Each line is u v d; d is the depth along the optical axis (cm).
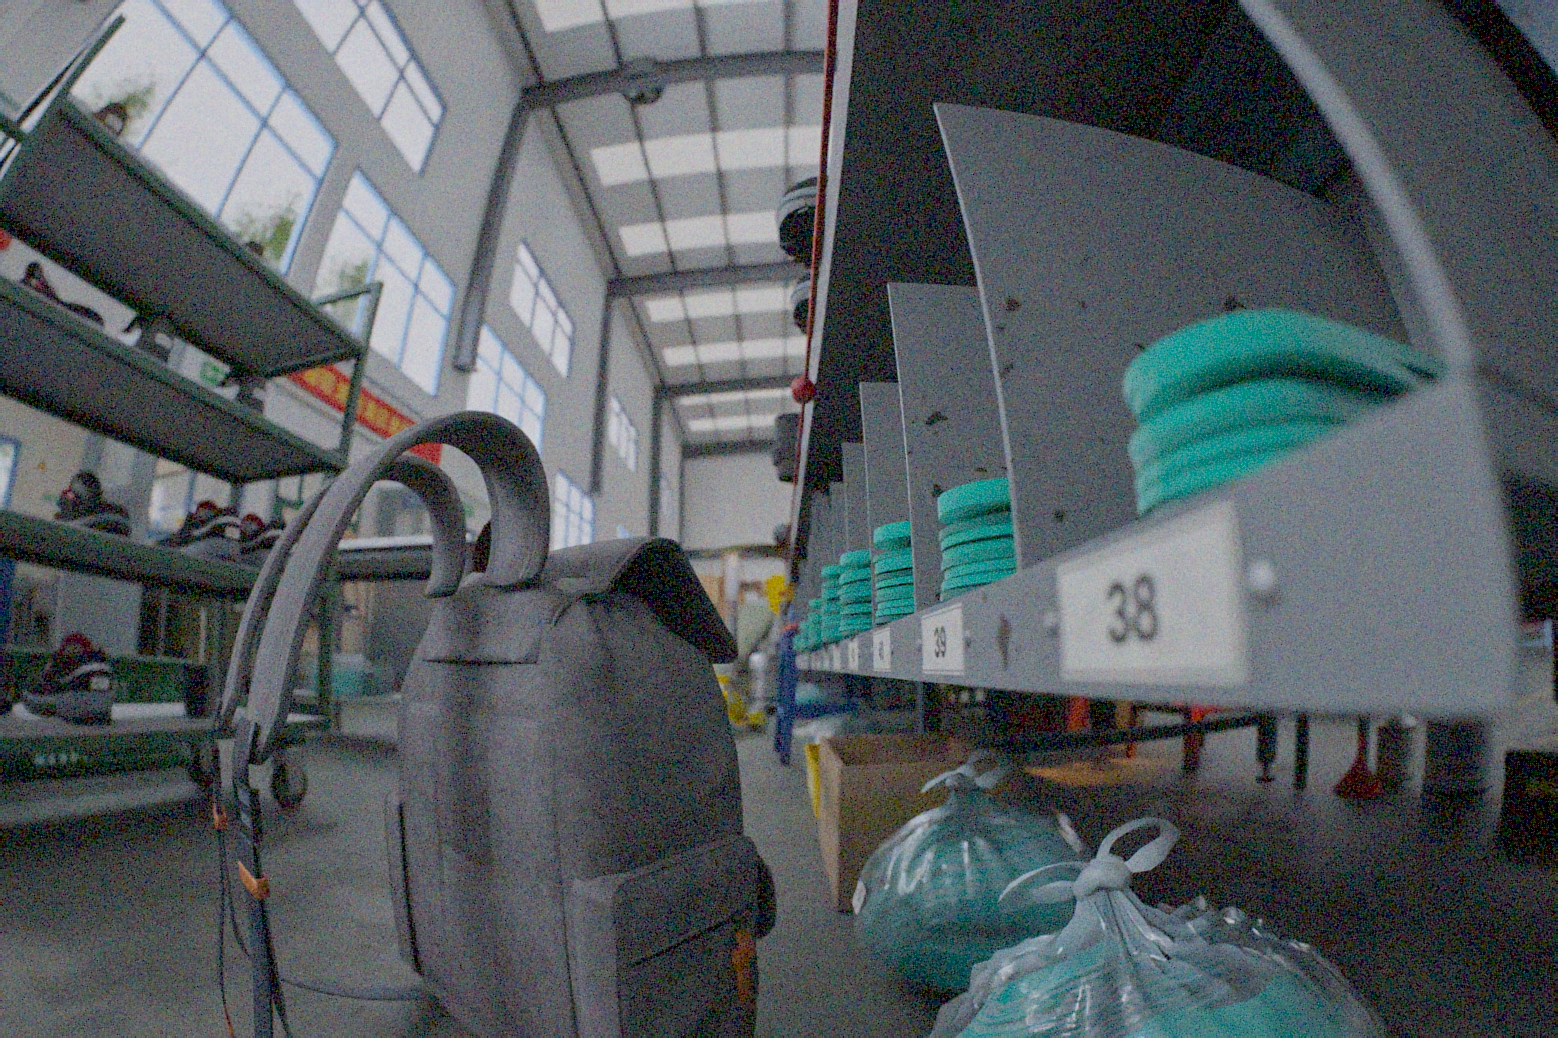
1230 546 6.9
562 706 34.7
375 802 119.5
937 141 37.6
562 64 714.7
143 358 63.1
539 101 732.5
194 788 102.9
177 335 98.1
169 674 119.4
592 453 1260.9
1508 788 39.6
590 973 30.9
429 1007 44.0
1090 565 11.4
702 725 40.8
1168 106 28.5
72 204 50.4
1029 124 19.0
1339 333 7.3
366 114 414.9
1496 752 66.1
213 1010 32.9
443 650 44.3
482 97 630.4
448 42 511.5
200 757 104.6
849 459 60.7
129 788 89.6
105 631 197.5
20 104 92.0
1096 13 22.8
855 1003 49.0
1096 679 11.2
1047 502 17.0
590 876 32.1
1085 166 18.5
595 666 35.9
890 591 36.2
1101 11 22.5
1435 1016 18.2
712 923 36.1
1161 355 9.6
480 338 689.4
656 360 1774.7
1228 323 8.2
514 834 35.6
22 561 62.4
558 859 33.6
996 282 18.0
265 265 87.5
